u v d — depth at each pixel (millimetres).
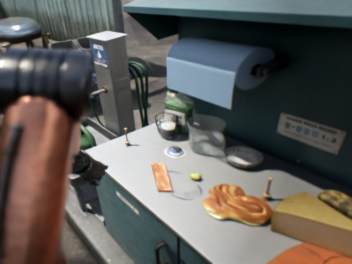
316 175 865
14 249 238
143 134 1215
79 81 254
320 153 827
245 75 774
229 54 779
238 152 997
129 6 924
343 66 686
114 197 1136
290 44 765
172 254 899
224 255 699
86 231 1592
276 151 948
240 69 754
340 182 816
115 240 1428
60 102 261
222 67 786
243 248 706
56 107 259
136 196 916
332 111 751
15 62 270
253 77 792
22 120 259
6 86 266
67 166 264
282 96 847
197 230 772
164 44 4720
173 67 945
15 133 251
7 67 269
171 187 914
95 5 3546
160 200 884
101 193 1266
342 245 638
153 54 4382
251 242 716
